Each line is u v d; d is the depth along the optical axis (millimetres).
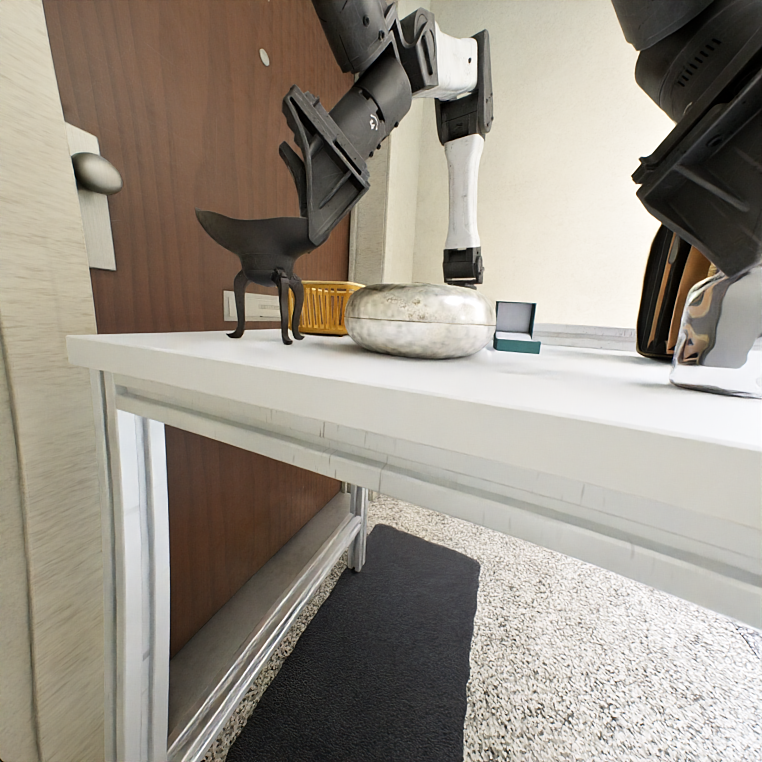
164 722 402
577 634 833
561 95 1174
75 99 476
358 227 1196
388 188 1128
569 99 1165
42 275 344
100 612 437
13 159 323
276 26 790
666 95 221
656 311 367
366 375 182
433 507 167
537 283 1278
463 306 239
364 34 272
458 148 544
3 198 319
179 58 595
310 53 907
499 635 810
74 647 419
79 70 479
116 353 269
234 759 586
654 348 357
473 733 635
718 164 187
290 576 936
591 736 652
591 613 894
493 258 1341
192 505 712
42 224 341
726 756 650
